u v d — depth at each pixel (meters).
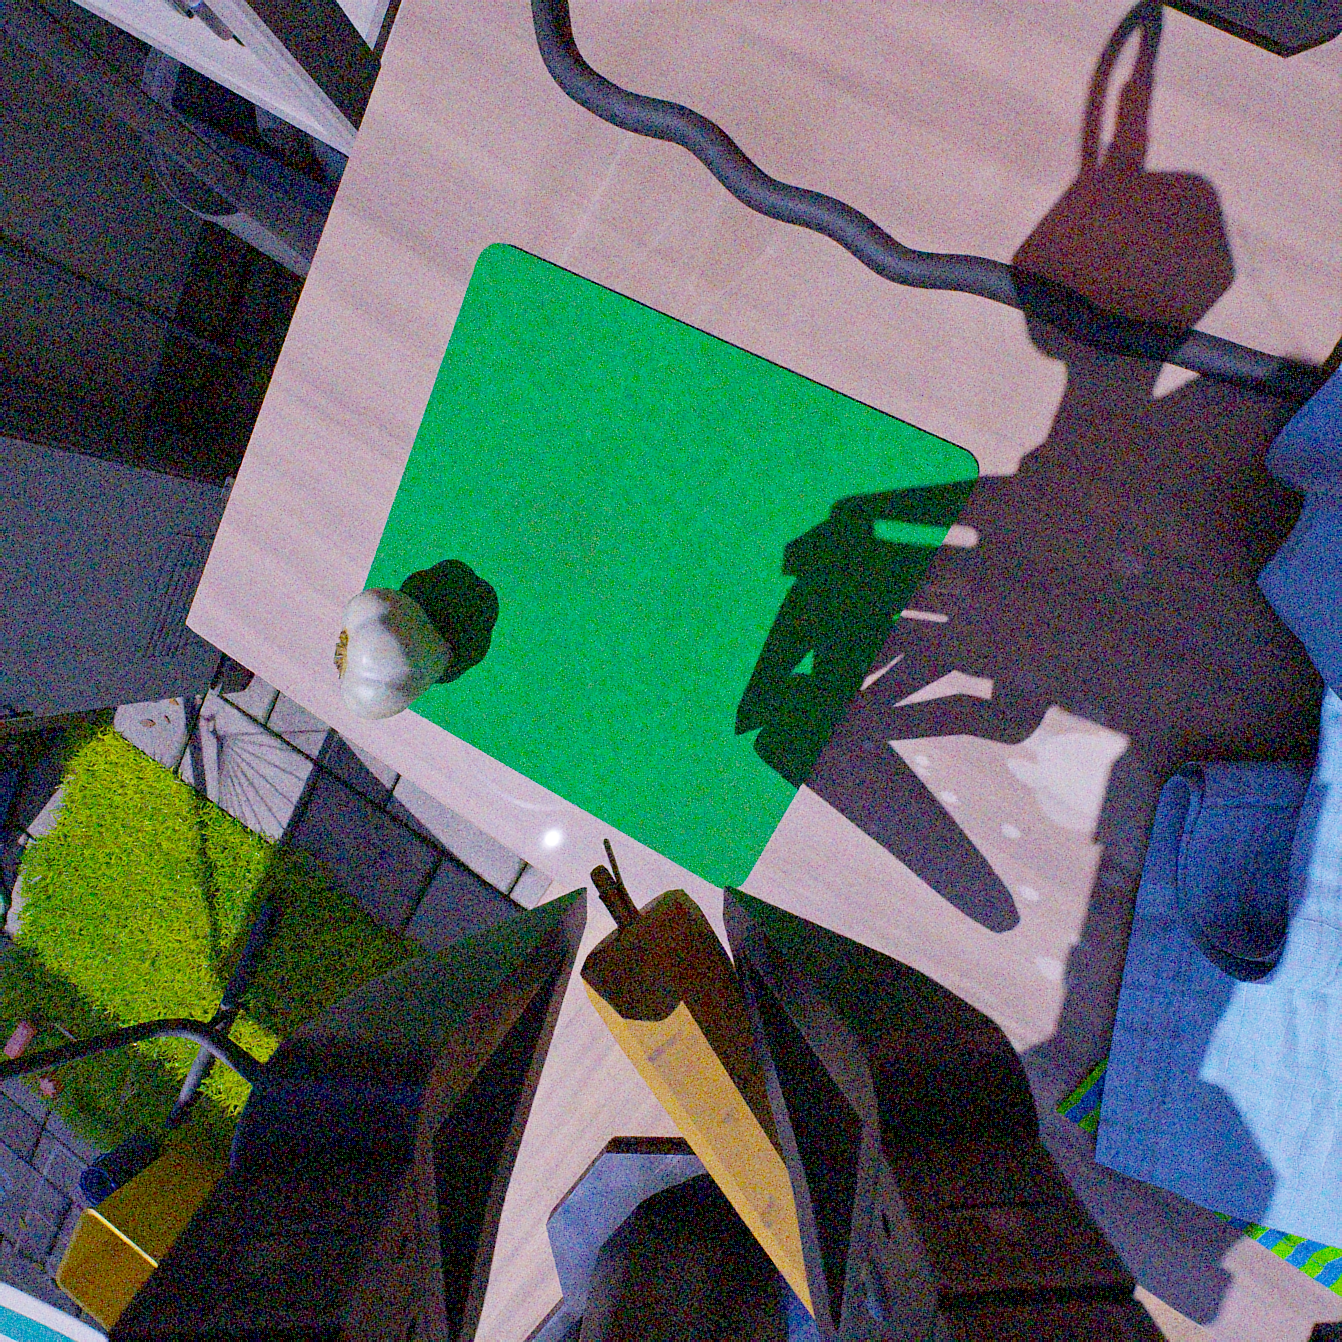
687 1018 0.105
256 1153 0.053
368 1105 0.055
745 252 0.173
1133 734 0.170
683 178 0.174
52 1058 1.199
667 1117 0.342
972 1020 0.065
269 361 1.184
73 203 0.884
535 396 0.189
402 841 1.287
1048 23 0.150
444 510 0.202
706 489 0.182
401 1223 0.052
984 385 0.165
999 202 0.158
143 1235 1.334
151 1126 1.563
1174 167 0.149
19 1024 1.574
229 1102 1.495
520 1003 0.085
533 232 0.185
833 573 0.178
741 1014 0.110
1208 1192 0.181
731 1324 0.287
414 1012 0.066
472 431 0.195
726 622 0.187
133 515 0.913
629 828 0.204
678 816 0.200
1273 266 0.148
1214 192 0.148
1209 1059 0.175
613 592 0.193
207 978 1.453
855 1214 0.062
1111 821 0.174
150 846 1.447
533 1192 0.371
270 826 1.359
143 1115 1.590
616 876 0.125
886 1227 0.056
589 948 0.336
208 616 0.233
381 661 0.171
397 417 0.204
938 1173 0.054
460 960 0.083
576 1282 0.363
